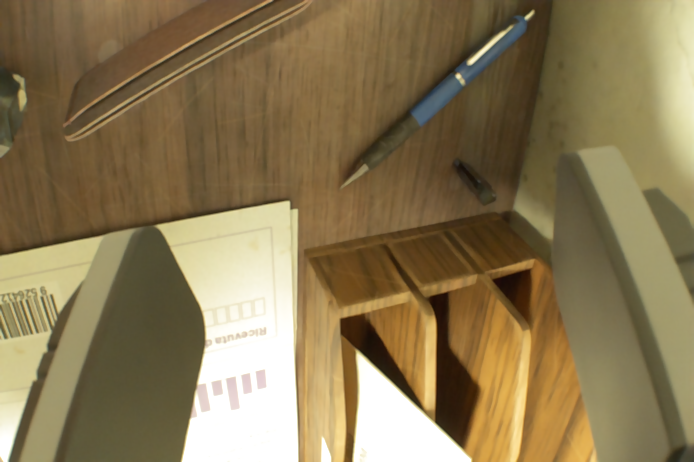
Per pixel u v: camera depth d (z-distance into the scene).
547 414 0.299
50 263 0.239
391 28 0.255
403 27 0.257
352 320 0.324
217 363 0.307
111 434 0.052
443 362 0.333
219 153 0.252
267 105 0.250
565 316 0.067
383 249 0.299
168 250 0.072
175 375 0.069
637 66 0.234
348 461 0.351
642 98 0.234
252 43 0.233
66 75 0.207
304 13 0.236
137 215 0.250
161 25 0.214
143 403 0.060
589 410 0.057
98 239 0.244
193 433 0.325
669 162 0.224
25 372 0.258
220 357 0.305
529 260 0.297
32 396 0.055
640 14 0.225
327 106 0.262
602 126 0.264
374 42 0.255
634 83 0.238
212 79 0.234
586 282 0.055
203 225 0.262
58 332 0.062
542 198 0.320
